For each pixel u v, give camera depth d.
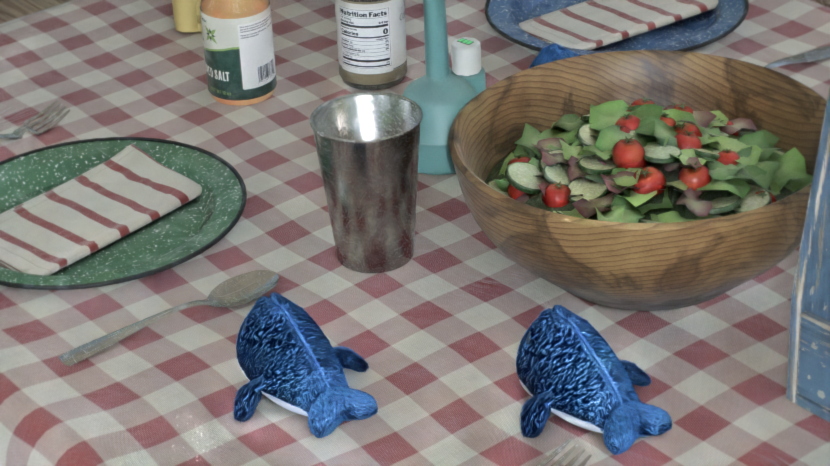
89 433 1.380
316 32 1.989
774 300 1.498
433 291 1.536
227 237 1.628
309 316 1.410
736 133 1.556
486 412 1.388
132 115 1.842
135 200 1.669
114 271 1.551
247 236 1.628
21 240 1.617
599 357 1.351
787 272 1.533
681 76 1.621
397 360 1.453
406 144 1.511
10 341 1.499
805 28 1.931
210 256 1.602
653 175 1.456
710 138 1.518
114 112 1.850
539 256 1.425
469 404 1.398
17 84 1.916
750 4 1.990
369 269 1.561
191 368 1.458
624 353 1.445
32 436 1.393
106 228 1.632
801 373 1.359
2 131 1.827
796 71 1.850
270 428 1.385
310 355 1.381
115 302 1.546
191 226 1.639
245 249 1.609
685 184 1.465
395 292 1.537
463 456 1.344
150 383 1.443
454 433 1.368
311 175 1.717
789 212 1.398
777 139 1.544
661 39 1.919
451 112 1.686
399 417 1.388
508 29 1.921
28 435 1.396
